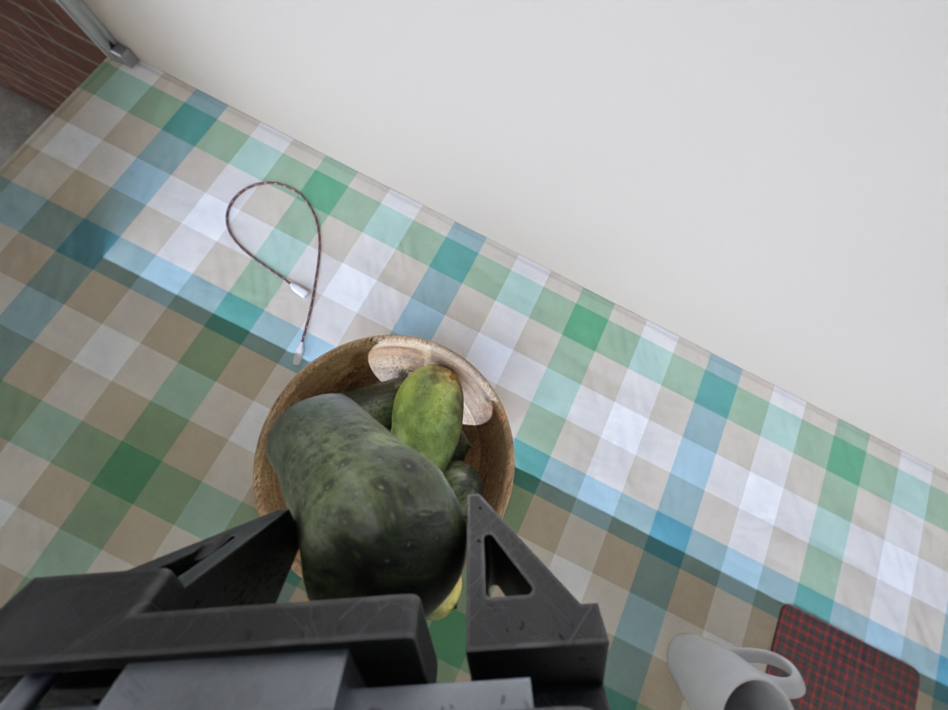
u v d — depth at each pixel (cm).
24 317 43.6
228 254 47.7
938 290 27.8
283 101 44.9
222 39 39.7
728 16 19.4
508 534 10.4
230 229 48.4
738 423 50.6
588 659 8.1
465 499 33.3
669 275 40.9
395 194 51.9
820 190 25.2
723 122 24.1
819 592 47.2
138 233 47.0
